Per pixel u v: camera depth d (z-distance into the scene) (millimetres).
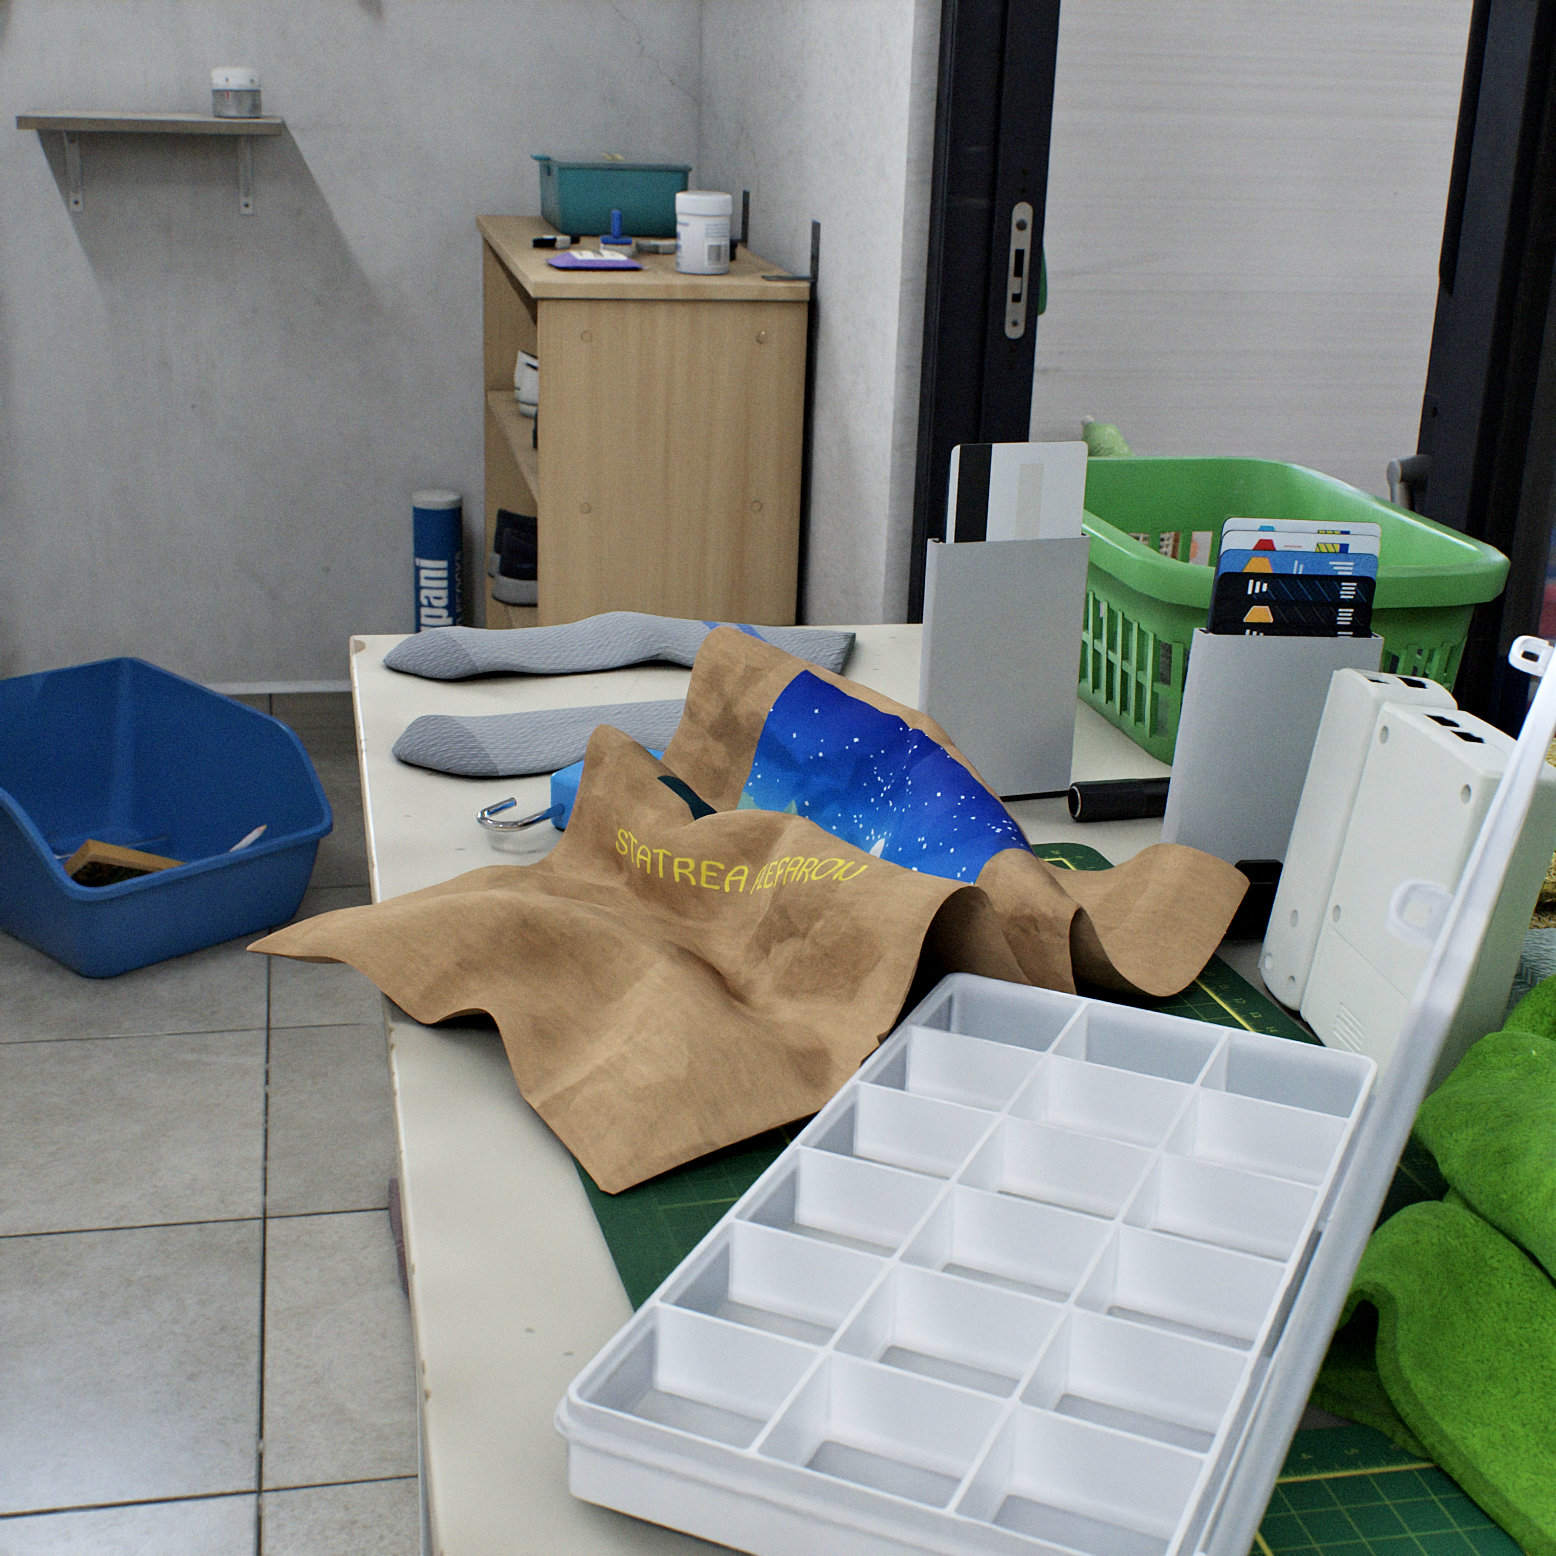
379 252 3053
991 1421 431
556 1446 451
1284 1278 474
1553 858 738
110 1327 1850
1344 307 3370
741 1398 454
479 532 3208
